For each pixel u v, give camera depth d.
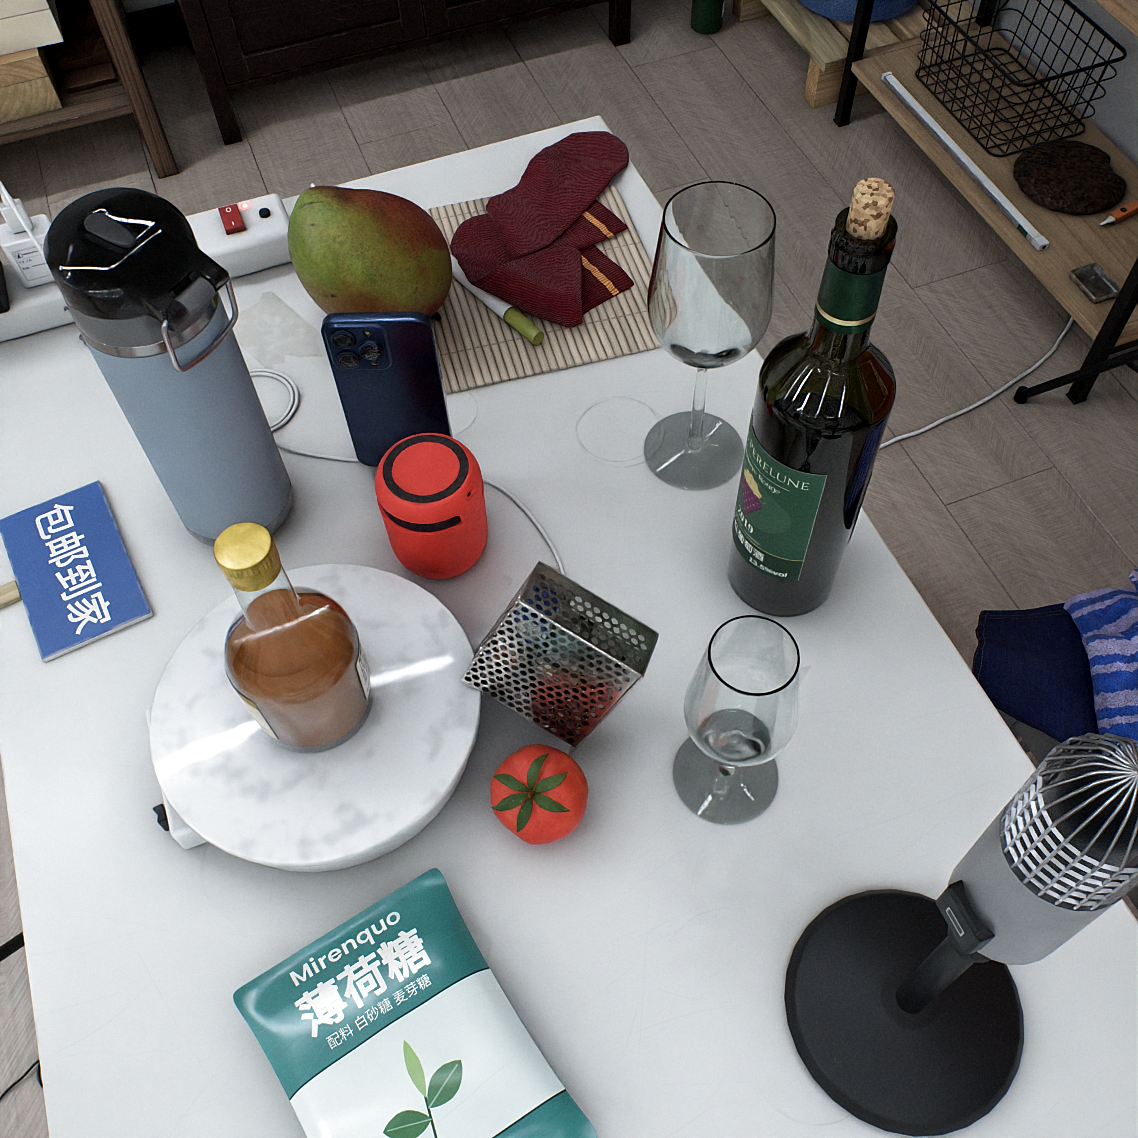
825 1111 0.598
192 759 0.666
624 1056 0.614
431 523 0.718
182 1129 0.599
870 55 2.123
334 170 2.191
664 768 0.705
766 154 2.190
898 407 1.837
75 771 0.712
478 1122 0.571
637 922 0.653
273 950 0.649
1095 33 1.972
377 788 0.654
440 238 0.858
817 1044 0.604
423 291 0.844
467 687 0.688
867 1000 0.608
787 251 2.041
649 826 0.684
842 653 0.746
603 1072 0.610
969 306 1.957
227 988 0.638
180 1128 0.600
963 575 1.660
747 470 0.673
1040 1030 0.617
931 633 0.753
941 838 0.677
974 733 0.713
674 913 0.656
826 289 0.556
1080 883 0.371
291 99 2.316
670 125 2.245
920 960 0.619
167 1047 0.622
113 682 0.745
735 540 0.734
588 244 0.950
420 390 0.767
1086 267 1.793
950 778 0.697
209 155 2.223
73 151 2.239
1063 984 0.630
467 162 1.028
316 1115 0.576
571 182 0.996
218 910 0.662
